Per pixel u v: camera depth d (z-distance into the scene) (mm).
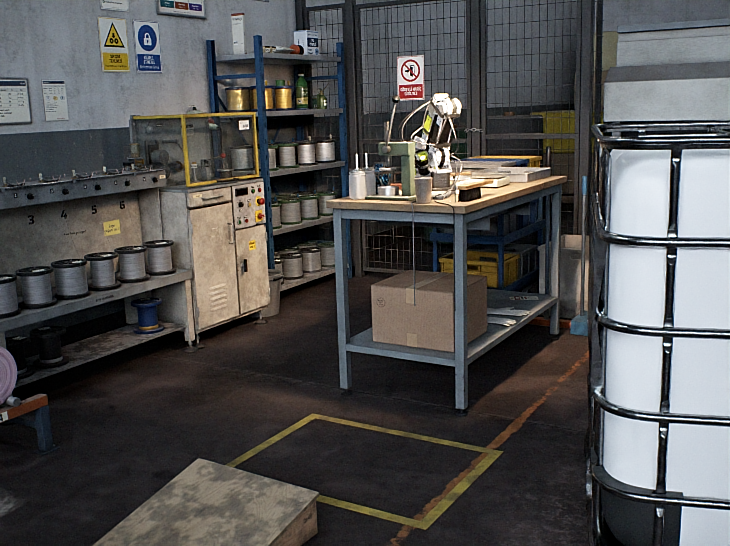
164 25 4889
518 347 4266
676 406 1922
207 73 5244
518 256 4851
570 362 3994
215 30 5276
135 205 4397
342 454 3031
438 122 3538
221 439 3207
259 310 4867
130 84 4698
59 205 3973
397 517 2552
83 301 3711
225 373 4010
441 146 3575
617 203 1933
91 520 2598
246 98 5280
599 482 2044
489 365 3992
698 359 1887
